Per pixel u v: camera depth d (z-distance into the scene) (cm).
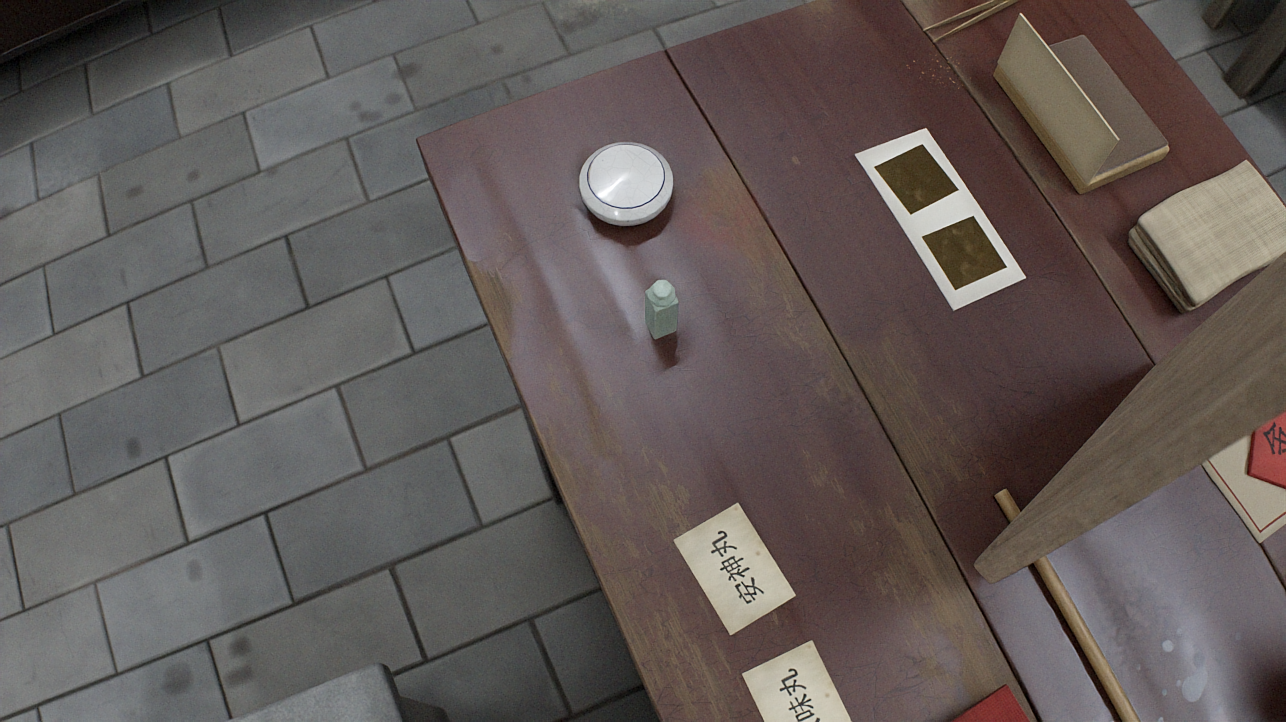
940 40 72.0
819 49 71.5
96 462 141.6
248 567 135.3
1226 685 52.2
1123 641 53.6
